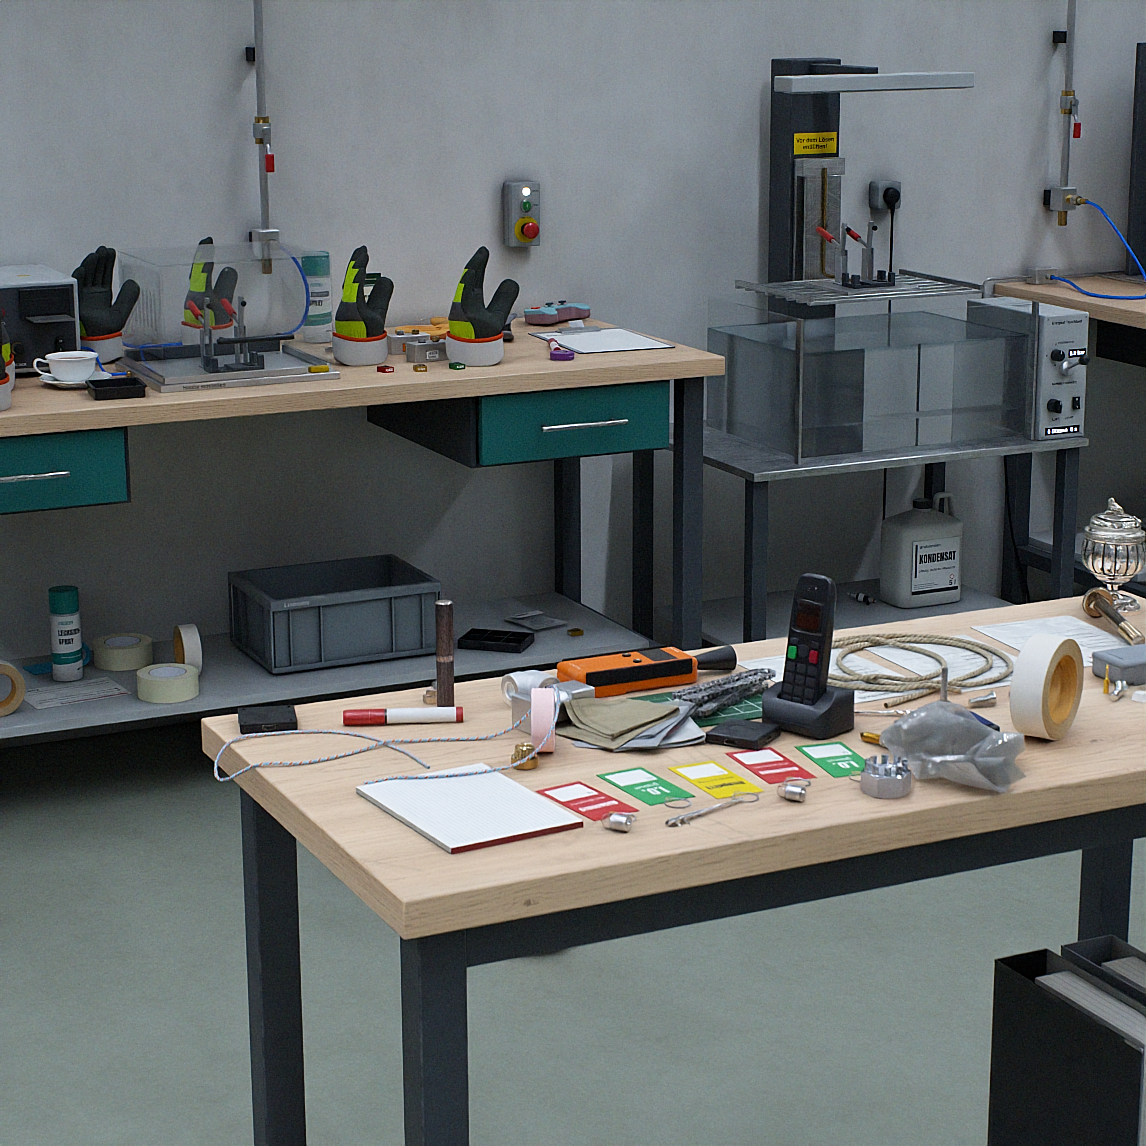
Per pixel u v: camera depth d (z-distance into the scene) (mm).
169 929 4517
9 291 4999
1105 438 6743
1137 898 4645
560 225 5886
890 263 6250
